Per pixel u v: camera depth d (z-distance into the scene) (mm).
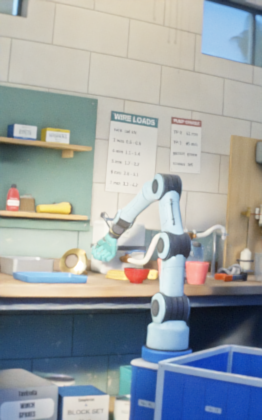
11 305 2901
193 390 2518
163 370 2586
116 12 3855
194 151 4159
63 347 3757
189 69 4127
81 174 3755
